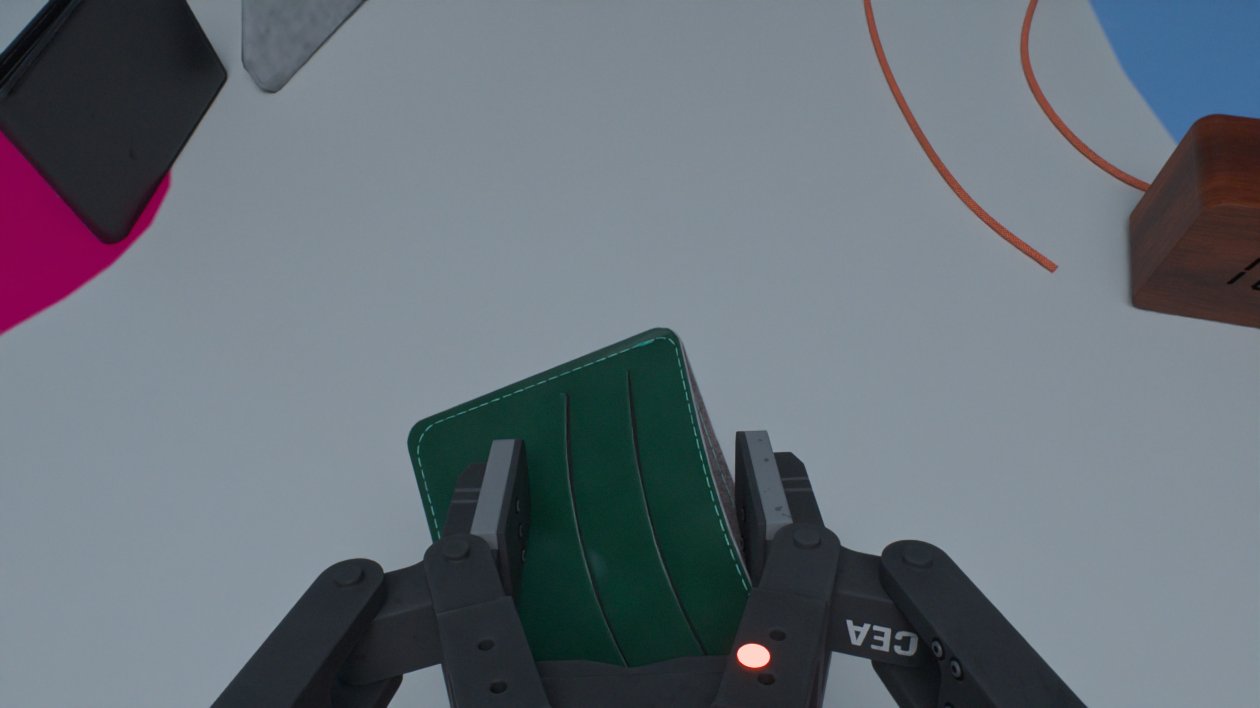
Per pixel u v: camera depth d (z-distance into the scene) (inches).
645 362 8.48
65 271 16.26
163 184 17.18
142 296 15.89
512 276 15.69
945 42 17.99
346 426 14.41
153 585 13.26
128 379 15.06
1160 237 13.84
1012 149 16.53
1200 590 12.45
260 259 16.17
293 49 18.26
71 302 15.91
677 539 7.57
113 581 13.33
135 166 16.41
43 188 17.29
